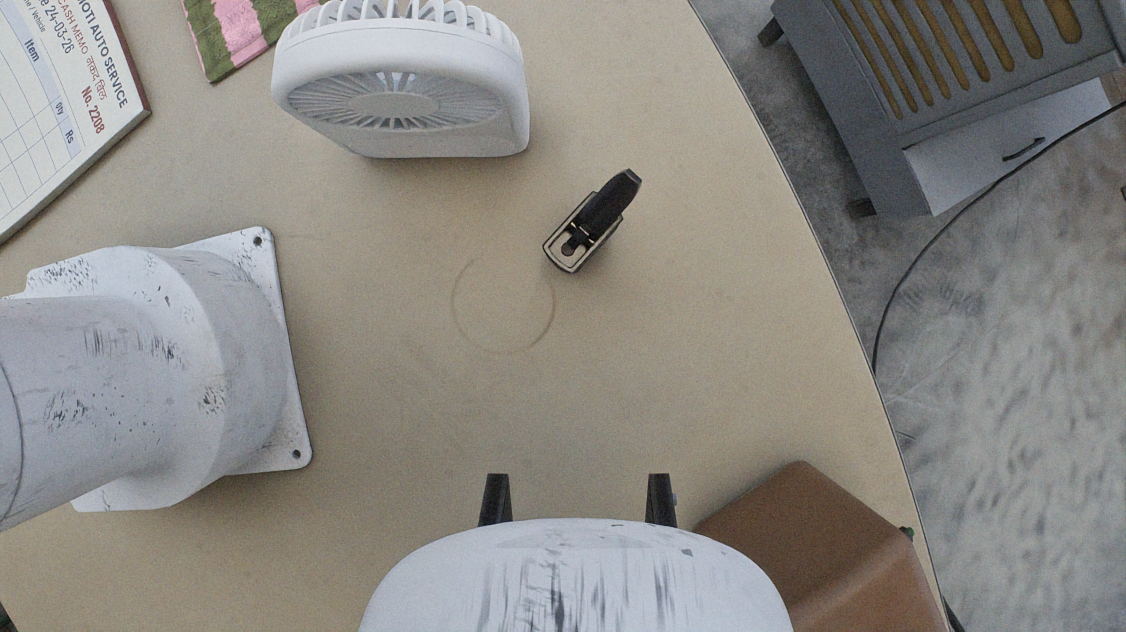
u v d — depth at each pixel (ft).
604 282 1.026
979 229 3.983
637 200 1.020
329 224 1.017
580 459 1.040
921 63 2.388
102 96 0.964
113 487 0.787
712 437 1.040
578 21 1.003
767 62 3.913
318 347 1.027
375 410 1.033
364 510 1.042
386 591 0.298
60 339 0.546
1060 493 4.102
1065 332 4.031
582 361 1.032
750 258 1.026
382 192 1.015
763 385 1.037
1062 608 4.159
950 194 2.908
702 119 1.014
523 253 1.022
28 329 0.511
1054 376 4.048
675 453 1.041
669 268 1.026
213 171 1.009
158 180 1.008
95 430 0.569
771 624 0.269
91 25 0.956
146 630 1.054
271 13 0.982
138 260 0.770
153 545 1.044
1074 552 4.133
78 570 1.046
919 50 2.359
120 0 0.987
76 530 1.041
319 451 1.036
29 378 0.479
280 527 1.042
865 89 2.947
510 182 1.016
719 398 1.037
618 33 1.005
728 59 3.911
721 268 1.026
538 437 1.037
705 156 1.017
